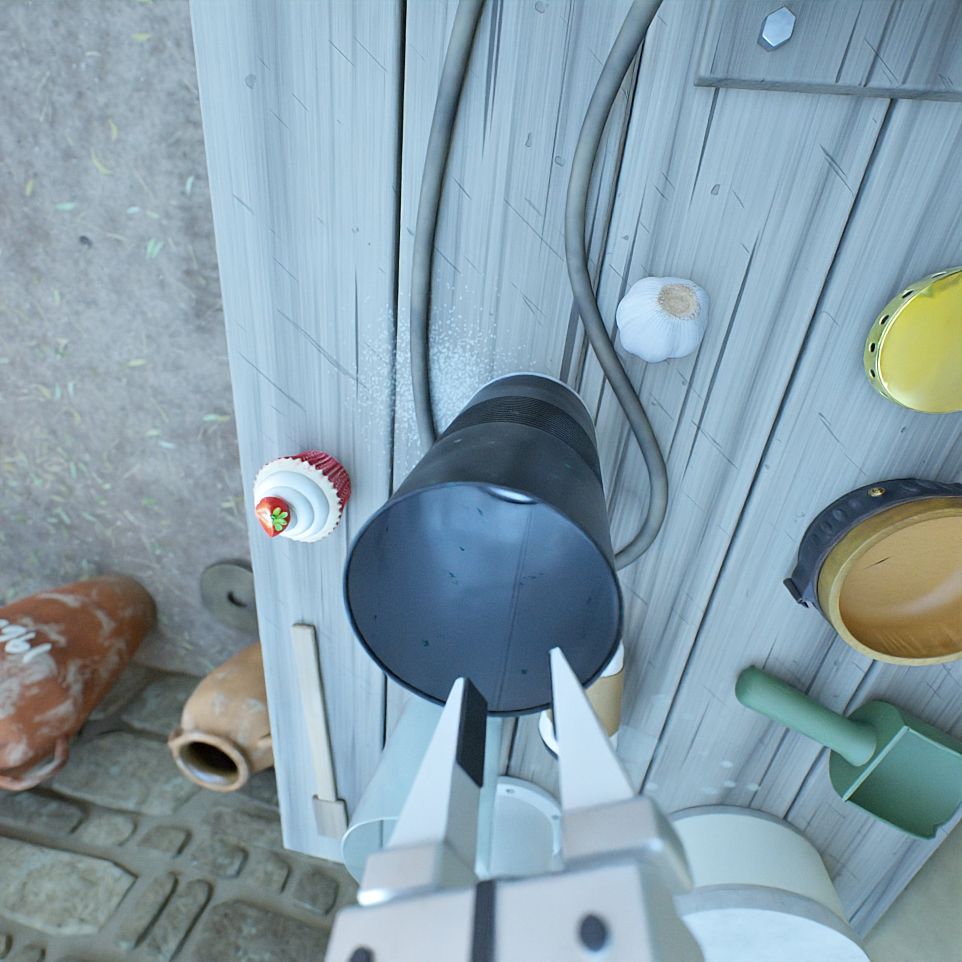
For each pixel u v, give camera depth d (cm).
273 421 38.3
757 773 44.3
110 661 132.0
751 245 28.5
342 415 37.1
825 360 30.2
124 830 119.8
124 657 137.9
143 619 147.5
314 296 33.9
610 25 25.7
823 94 25.4
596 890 9.6
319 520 35.5
